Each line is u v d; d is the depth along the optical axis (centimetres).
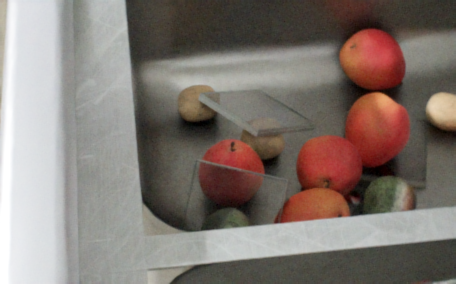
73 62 85.8
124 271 71.2
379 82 115.8
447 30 121.5
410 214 74.9
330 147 103.0
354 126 106.7
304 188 105.3
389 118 105.8
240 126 107.6
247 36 118.5
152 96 117.1
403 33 121.0
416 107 117.7
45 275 61.9
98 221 74.4
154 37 115.9
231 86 119.6
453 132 114.9
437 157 112.1
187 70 119.5
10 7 80.8
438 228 74.0
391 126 105.6
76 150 79.6
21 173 67.8
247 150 102.8
